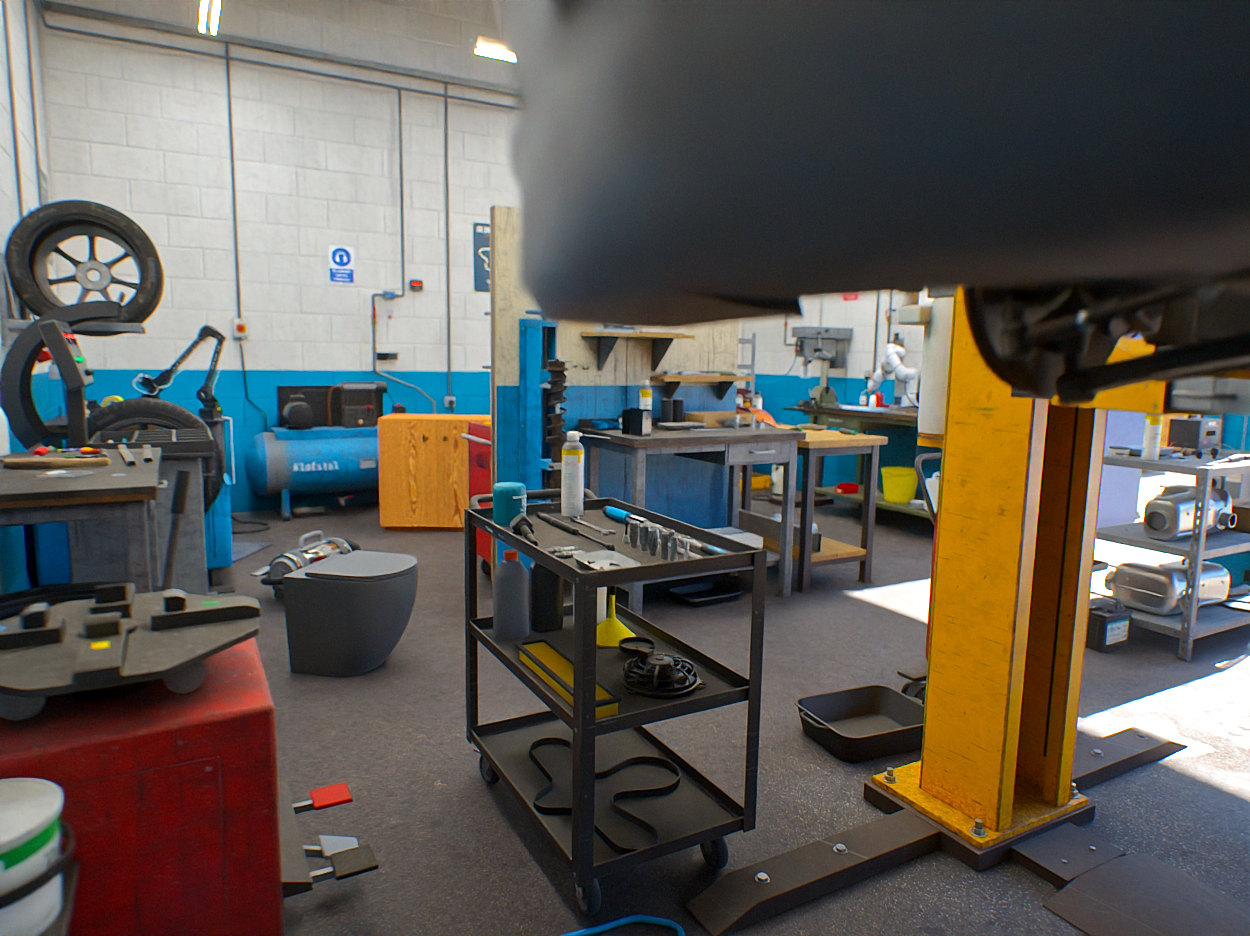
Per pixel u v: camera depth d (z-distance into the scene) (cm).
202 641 157.9
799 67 19.1
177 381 606.2
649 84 26.1
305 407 607.5
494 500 226.5
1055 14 13.4
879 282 67.0
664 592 441.2
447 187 681.8
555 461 388.6
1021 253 16.9
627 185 28.8
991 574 205.8
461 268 699.4
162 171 584.8
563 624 244.5
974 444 208.3
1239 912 187.3
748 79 21.0
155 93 576.9
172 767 148.1
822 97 18.5
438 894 191.9
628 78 27.6
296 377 646.1
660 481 457.4
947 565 217.6
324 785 239.2
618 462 442.6
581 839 173.9
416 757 256.7
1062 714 218.2
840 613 409.8
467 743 266.5
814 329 689.7
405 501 574.7
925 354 229.9
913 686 294.9
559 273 40.9
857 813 229.2
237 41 592.0
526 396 409.7
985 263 53.0
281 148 620.2
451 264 694.7
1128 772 254.8
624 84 28.0
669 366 450.6
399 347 682.3
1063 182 14.9
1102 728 285.3
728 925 180.3
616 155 29.4
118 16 556.0
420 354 691.6
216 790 152.3
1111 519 620.3
